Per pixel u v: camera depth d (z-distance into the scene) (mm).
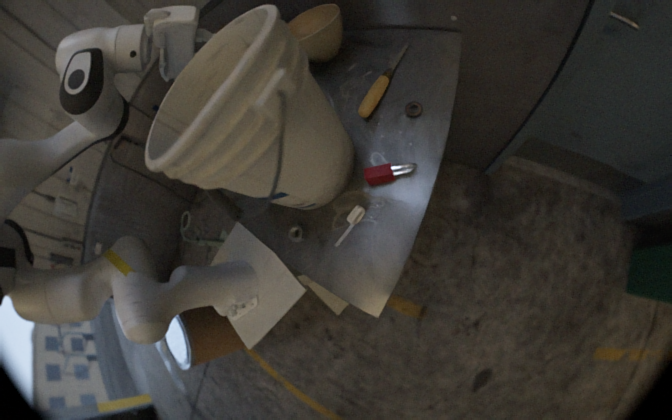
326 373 813
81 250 749
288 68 158
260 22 197
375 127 369
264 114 136
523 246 722
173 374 1087
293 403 731
